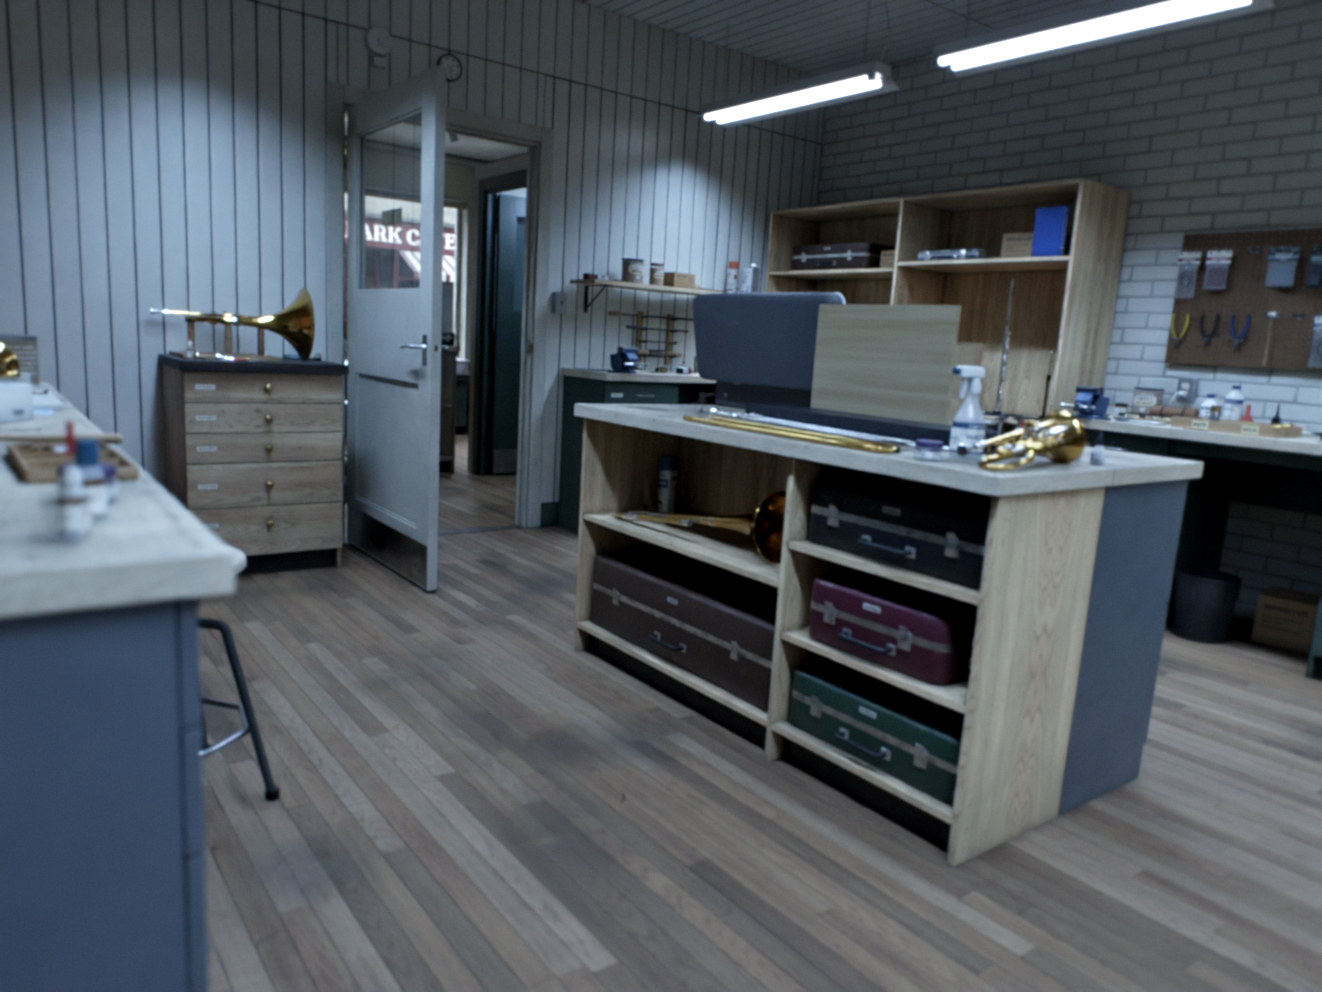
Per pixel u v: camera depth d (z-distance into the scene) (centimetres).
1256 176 403.5
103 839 87.8
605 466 315.5
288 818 203.4
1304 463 338.2
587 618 322.1
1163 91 432.3
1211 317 418.1
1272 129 397.7
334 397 396.3
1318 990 166.9
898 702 221.8
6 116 350.9
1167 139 432.2
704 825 211.1
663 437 328.3
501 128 467.8
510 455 701.8
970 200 485.2
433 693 277.5
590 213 508.7
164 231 388.6
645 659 288.3
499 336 679.8
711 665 267.8
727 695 261.0
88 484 96.6
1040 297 484.3
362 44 422.6
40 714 82.9
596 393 489.9
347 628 331.4
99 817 87.3
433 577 380.5
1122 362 454.7
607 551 322.3
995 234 503.1
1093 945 175.9
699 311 326.8
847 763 223.0
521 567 431.7
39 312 367.7
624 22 500.8
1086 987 163.9
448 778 225.8
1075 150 467.5
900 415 256.5
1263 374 405.9
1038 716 210.9
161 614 87.4
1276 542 405.7
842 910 182.1
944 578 203.3
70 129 363.3
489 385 687.2
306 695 270.4
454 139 787.8
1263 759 266.0
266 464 384.4
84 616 83.6
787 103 472.0
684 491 332.9
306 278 425.8
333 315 434.3
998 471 190.6
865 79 420.4
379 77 429.6
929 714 215.5
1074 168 468.4
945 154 528.4
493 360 684.4
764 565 254.9
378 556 423.0
